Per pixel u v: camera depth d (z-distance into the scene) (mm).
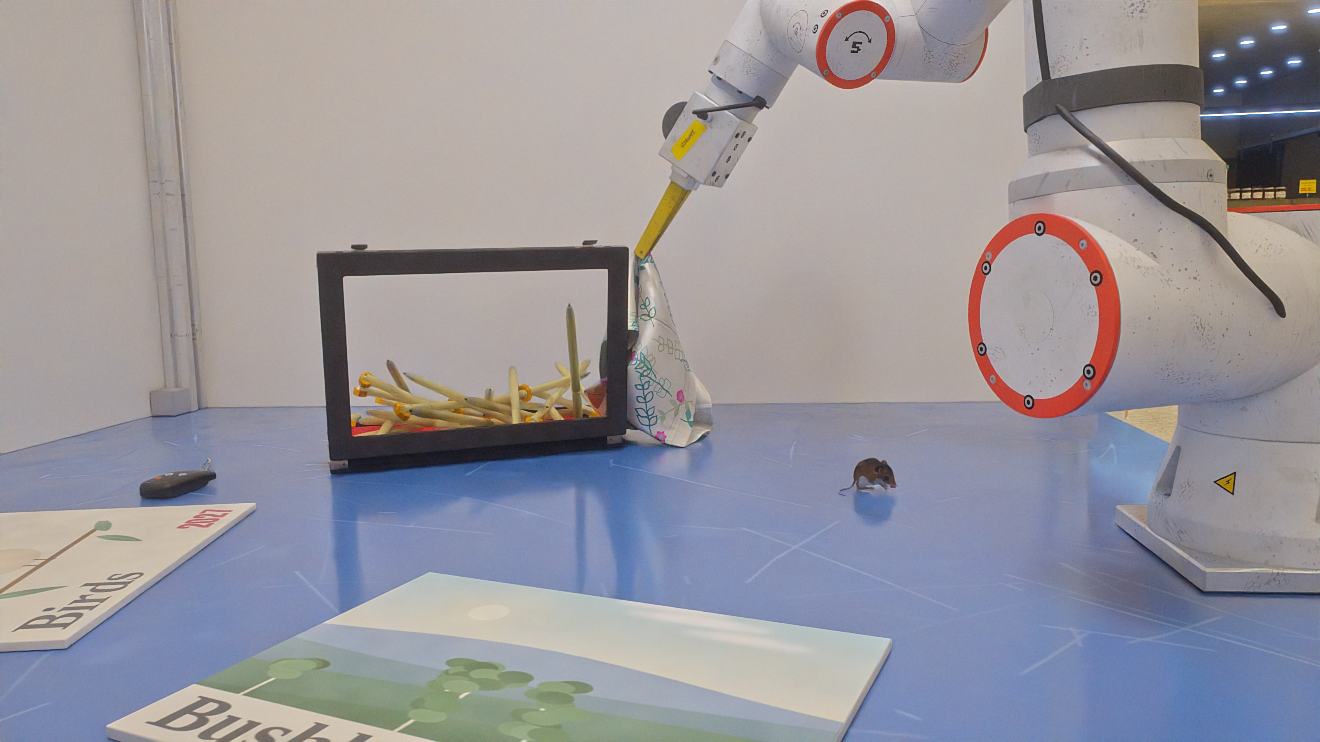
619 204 1340
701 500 817
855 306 1317
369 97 1365
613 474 925
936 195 1288
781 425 1169
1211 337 517
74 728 436
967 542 680
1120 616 536
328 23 1360
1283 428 572
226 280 1421
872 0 884
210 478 922
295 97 1378
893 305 1311
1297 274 538
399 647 503
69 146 1223
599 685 452
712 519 757
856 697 433
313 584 626
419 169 1368
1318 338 548
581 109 1331
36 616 562
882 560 645
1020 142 1268
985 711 430
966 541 682
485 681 459
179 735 414
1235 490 584
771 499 814
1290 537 563
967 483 853
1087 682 456
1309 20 8614
